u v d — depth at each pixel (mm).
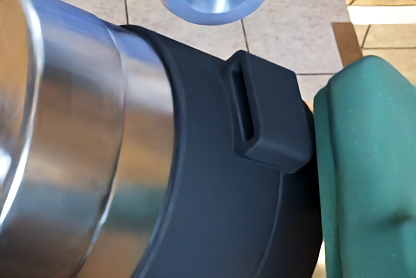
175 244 133
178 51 145
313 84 1629
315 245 147
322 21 1724
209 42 1657
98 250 129
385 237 117
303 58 1663
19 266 124
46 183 121
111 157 127
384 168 128
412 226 116
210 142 137
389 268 114
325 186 133
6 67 129
